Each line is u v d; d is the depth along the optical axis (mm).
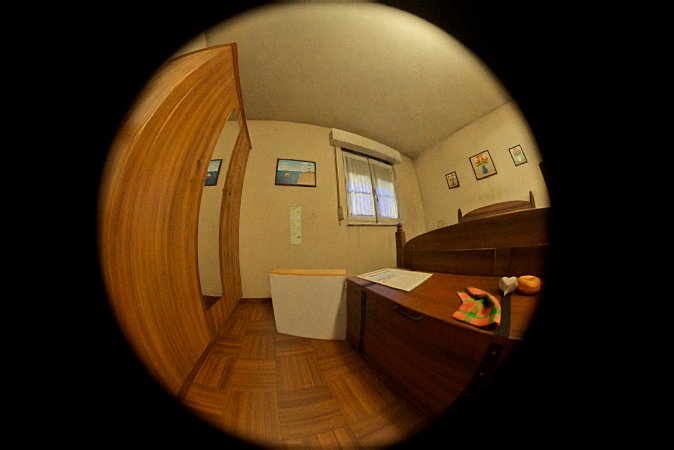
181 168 323
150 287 153
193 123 300
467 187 1346
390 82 862
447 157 1616
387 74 760
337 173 1689
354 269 1632
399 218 2133
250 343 574
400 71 667
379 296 432
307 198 1549
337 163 1756
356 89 1061
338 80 946
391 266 1845
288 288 775
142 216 152
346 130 1854
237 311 956
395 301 355
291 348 594
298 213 1491
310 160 1627
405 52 403
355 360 480
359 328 545
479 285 237
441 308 231
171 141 215
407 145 2050
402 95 1008
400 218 2143
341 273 744
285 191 1473
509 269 166
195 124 316
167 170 242
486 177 962
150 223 189
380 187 2044
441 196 1898
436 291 337
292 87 1014
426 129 1497
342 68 776
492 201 923
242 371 330
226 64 258
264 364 423
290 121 1598
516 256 143
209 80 235
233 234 1064
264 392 242
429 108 1059
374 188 1996
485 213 1047
